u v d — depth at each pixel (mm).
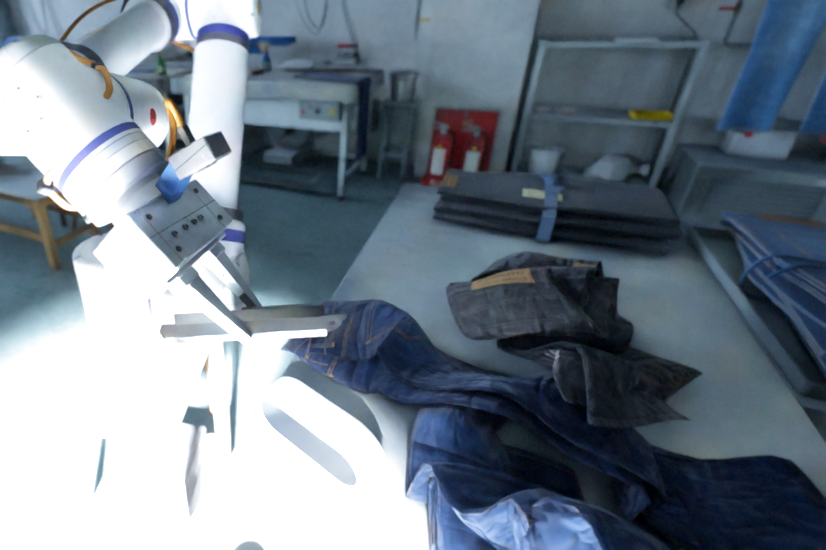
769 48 2438
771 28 2404
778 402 711
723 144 2894
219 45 938
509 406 605
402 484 615
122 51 759
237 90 948
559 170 3498
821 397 707
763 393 727
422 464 552
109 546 1143
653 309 928
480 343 858
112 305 918
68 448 1581
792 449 638
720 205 2735
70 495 1088
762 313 897
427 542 549
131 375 982
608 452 558
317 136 4424
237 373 1870
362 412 726
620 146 3331
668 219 1080
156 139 594
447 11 3245
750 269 934
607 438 572
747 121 2613
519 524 444
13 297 2439
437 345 858
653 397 604
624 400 579
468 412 625
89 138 407
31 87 405
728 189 2695
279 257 2710
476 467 537
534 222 1175
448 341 867
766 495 545
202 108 933
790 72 2436
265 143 4256
